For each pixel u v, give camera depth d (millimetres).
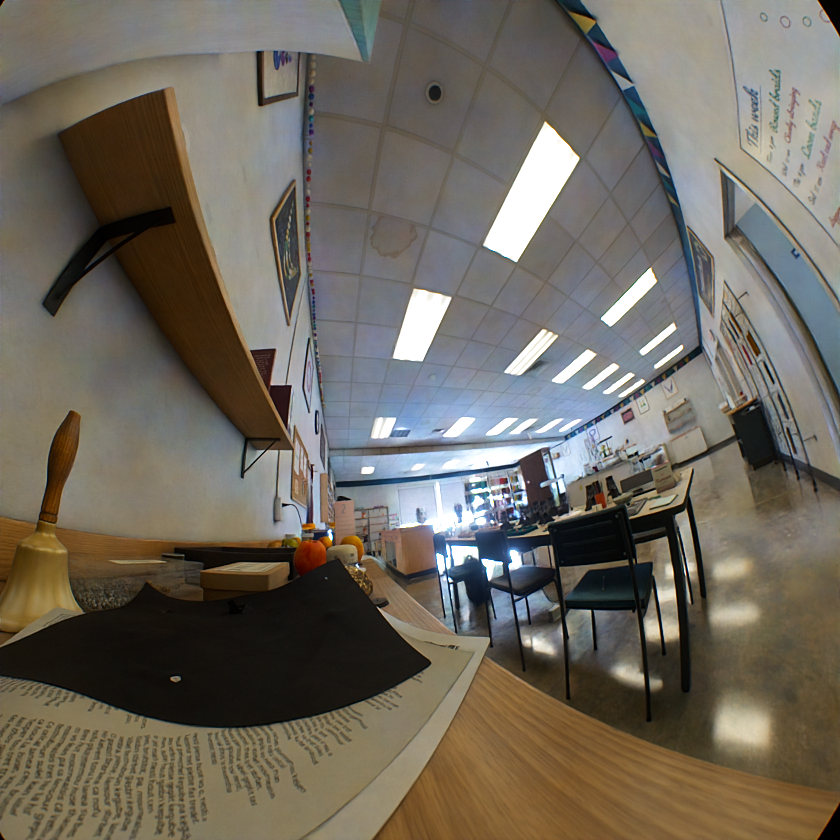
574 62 560
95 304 122
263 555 371
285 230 1045
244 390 535
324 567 255
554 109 873
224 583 194
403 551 4130
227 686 63
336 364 3220
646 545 1594
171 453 341
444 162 1303
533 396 5297
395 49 651
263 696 66
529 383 4658
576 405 6467
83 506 109
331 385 3646
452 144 1189
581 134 966
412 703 75
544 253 2019
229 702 54
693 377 4068
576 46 469
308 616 162
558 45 506
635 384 5789
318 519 3188
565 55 544
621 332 3269
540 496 4515
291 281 1351
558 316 2894
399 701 77
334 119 950
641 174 1041
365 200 1493
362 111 944
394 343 3059
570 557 780
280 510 1139
